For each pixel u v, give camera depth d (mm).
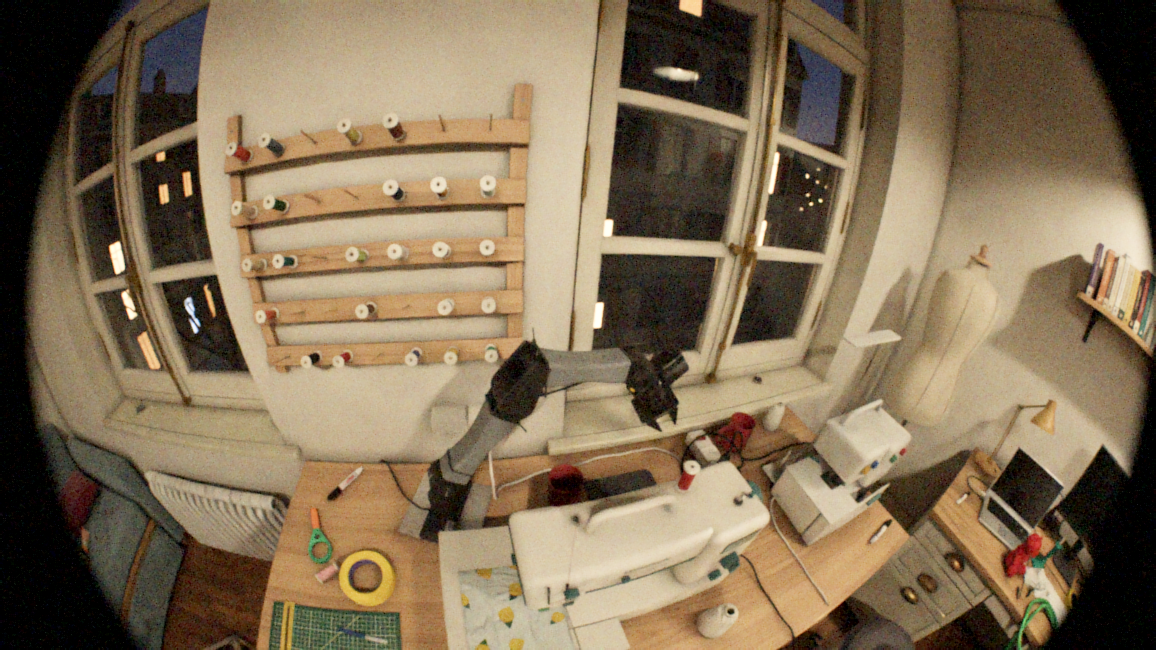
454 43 427
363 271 558
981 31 473
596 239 814
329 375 623
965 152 826
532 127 536
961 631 462
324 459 715
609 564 367
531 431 850
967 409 910
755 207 881
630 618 482
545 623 406
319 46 346
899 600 633
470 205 569
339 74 386
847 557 548
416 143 464
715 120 747
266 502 619
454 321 659
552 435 876
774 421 974
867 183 923
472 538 541
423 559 540
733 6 612
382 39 383
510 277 636
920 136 787
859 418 655
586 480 806
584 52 492
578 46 484
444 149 511
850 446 584
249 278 462
